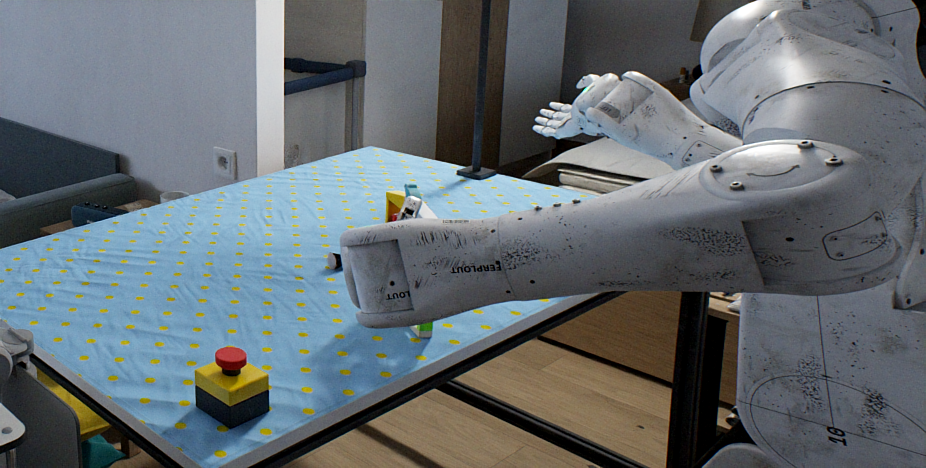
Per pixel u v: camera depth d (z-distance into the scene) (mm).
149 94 2642
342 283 1508
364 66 3565
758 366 1090
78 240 1777
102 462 2249
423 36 3835
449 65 3977
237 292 1496
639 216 728
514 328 1343
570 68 4713
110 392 1210
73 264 1656
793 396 1072
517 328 1348
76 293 1529
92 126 2937
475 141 2011
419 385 1263
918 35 1031
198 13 2391
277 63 2289
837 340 1030
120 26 2698
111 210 2399
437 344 1289
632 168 2594
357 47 3668
